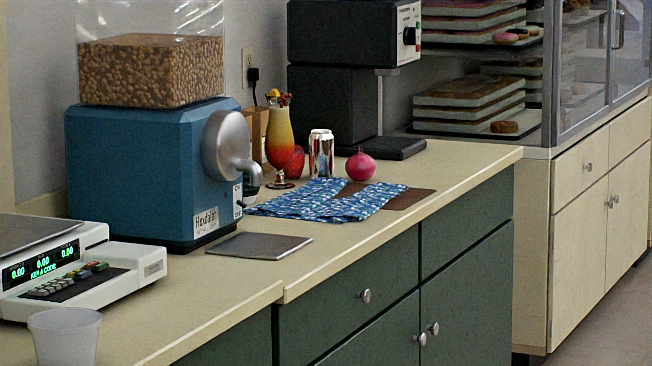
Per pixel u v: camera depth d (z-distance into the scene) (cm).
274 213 346.4
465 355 401.0
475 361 409.7
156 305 269.1
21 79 315.6
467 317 400.0
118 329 255.3
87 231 280.8
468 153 418.7
